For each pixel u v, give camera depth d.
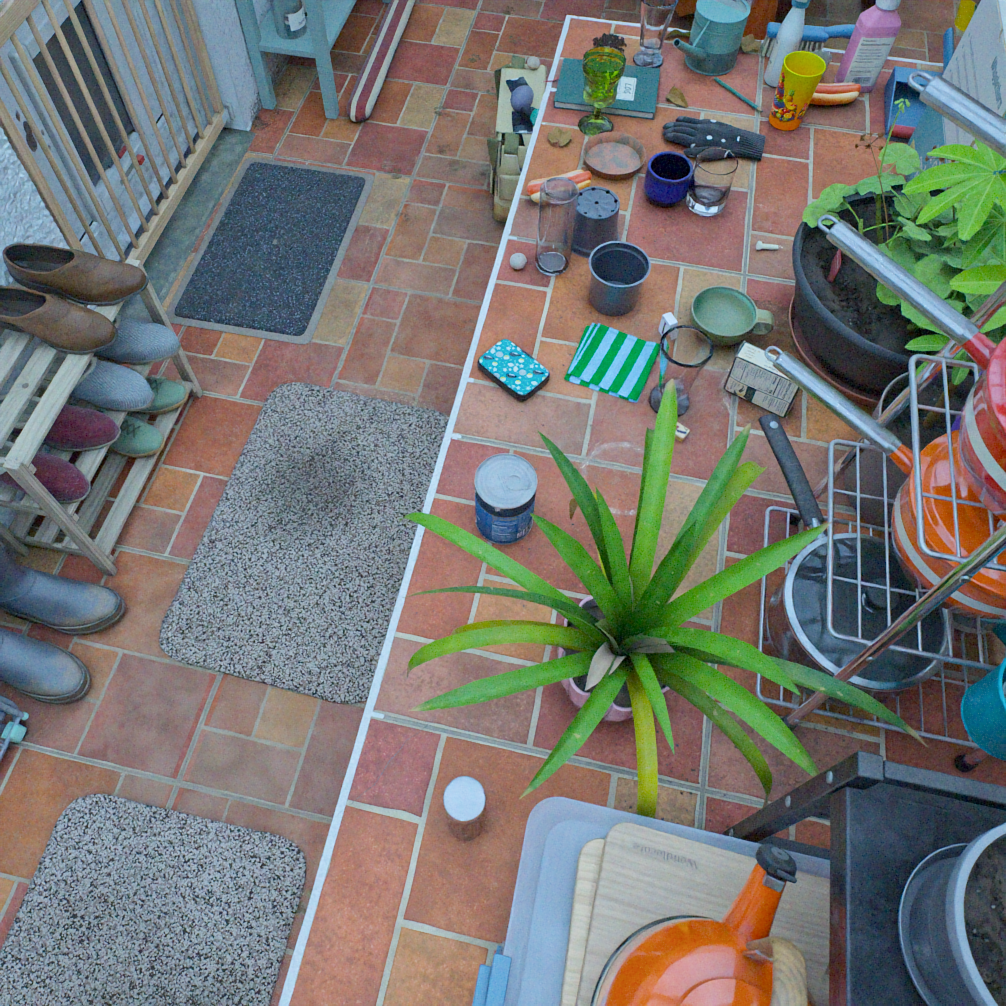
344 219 2.451
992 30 1.348
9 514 1.882
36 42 1.873
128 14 2.032
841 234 0.797
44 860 1.578
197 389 2.105
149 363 1.857
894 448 0.916
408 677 1.132
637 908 0.812
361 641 1.796
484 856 1.019
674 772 1.069
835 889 0.655
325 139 2.647
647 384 1.383
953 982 0.546
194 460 2.037
